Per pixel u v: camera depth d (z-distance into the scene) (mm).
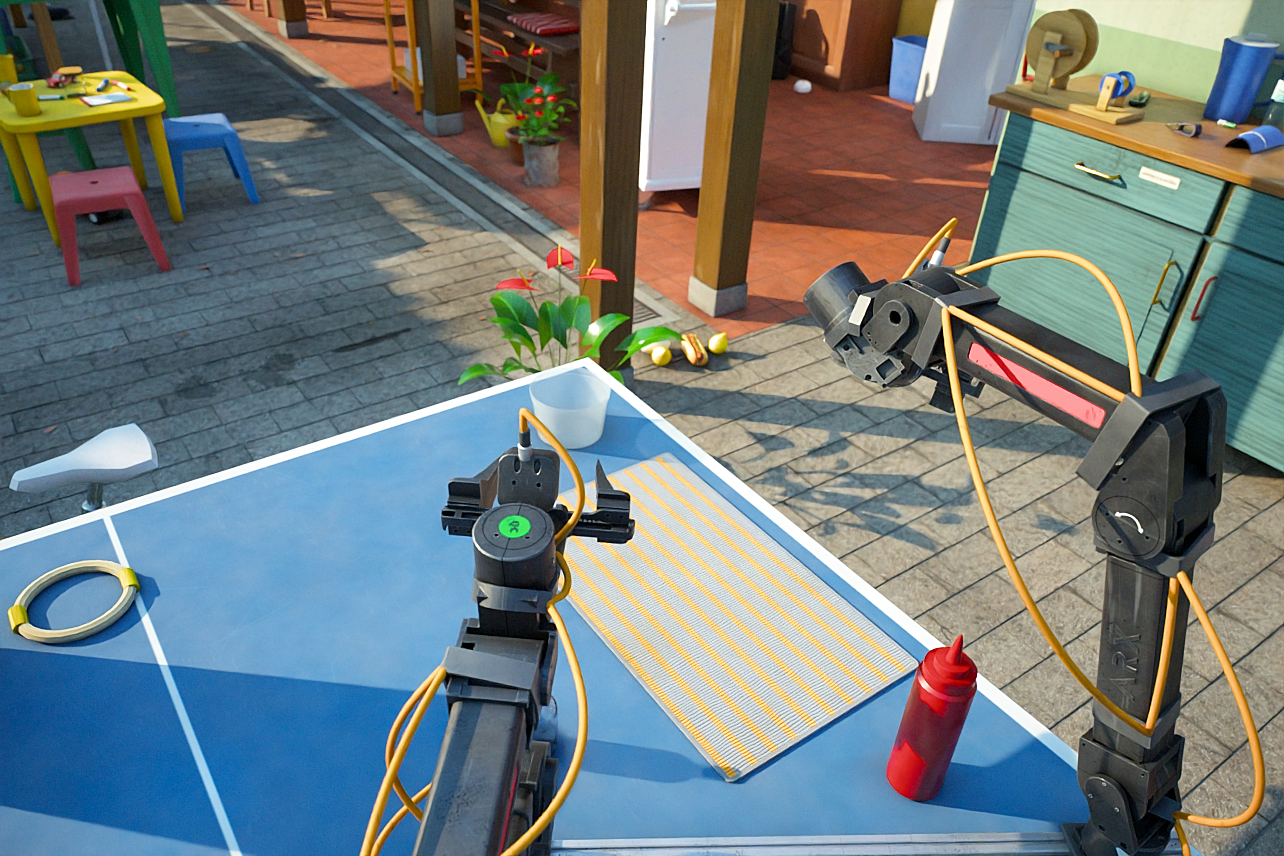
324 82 5555
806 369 3129
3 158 4368
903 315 834
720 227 3214
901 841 901
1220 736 1985
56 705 1012
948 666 872
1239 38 2740
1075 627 2222
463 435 1441
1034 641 2181
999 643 2172
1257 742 678
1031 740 1026
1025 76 3019
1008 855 900
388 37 5247
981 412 2965
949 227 937
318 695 1036
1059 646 682
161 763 960
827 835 924
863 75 5884
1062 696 2054
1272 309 2498
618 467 1392
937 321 806
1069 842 901
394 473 1358
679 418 2864
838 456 2739
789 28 5793
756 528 1287
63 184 3376
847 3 5556
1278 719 2028
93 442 1671
